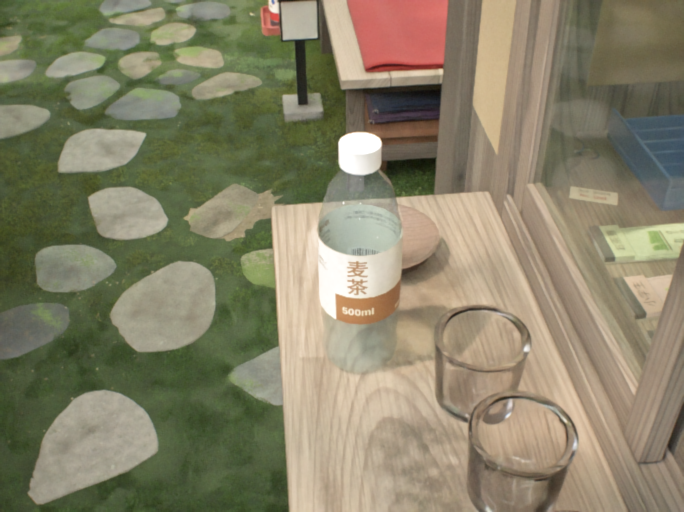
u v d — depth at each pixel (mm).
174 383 1885
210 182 2546
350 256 603
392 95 2487
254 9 3641
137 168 2616
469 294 765
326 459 618
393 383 678
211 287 2146
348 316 642
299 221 859
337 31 2423
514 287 772
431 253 774
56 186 2539
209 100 2973
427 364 695
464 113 1022
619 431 601
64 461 1709
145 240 2315
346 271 613
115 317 2059
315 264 803
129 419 1795
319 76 3093
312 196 2478
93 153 2683
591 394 641
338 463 615
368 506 586
